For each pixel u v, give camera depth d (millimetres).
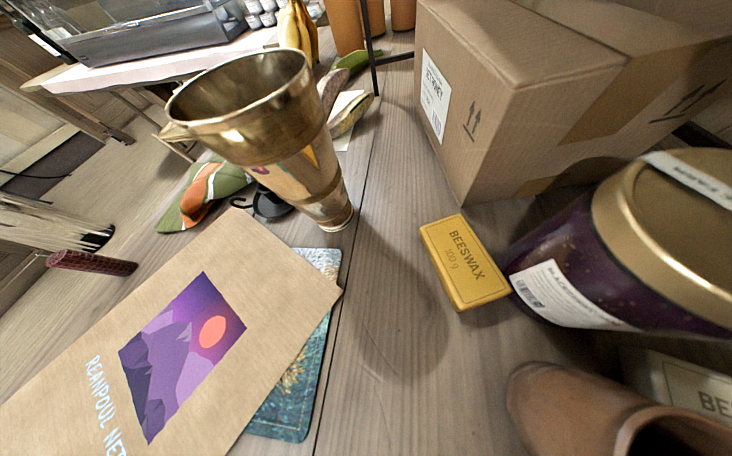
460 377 146
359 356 162
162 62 919
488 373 144
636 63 100
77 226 1252
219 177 265
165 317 205
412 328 167
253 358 170
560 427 87
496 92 122
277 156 110
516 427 119
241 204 279
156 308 212
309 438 141
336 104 384
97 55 1005
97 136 2208
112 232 1404
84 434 162
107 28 895
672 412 68
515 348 149
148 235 275
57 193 1823
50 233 1158
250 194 287
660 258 64
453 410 137
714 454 75
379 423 139
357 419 142
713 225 66
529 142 141
